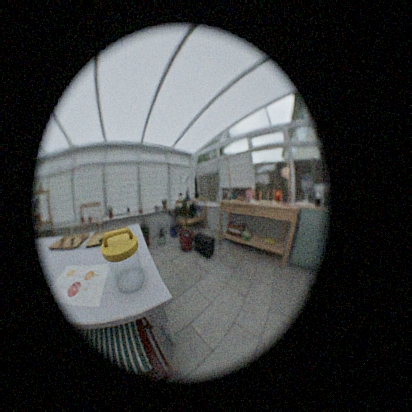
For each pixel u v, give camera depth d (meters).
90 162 1.239
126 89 0.636
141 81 0.618
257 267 0.818
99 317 0.073
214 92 0.916
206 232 2.249
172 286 0.857
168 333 0.229
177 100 1.080
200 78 0.701
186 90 0.907
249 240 1.210
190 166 2.950
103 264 0.262
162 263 1.259
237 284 0.719
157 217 2.251
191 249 1.570
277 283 0.441
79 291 0.096
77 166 0.997
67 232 0.823
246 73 0.410
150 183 2.189
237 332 0.261
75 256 0.220
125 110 0.965
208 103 1.137
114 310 0.113
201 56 0.379
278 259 0.724
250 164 1.454
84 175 1.148
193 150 2.837
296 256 0.428
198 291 0.767
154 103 1.017
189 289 0.807
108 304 0.120
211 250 1.313
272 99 0.582
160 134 1.861
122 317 0.106
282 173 1.442
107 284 0.181
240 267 0.947
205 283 0.858
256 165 2.187
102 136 1.198
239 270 0.904
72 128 0.534
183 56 0.391
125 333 0.136
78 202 1.098
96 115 0.720
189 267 1.160
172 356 0.182
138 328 0.190
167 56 0.374
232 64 0.383
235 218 1.824
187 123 1.660
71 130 0.543
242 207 1.195
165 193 2.477
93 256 0.284
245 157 1.518
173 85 0.802
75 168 0.967
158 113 1.277
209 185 4.160
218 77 0.641
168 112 1.305
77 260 0.206
